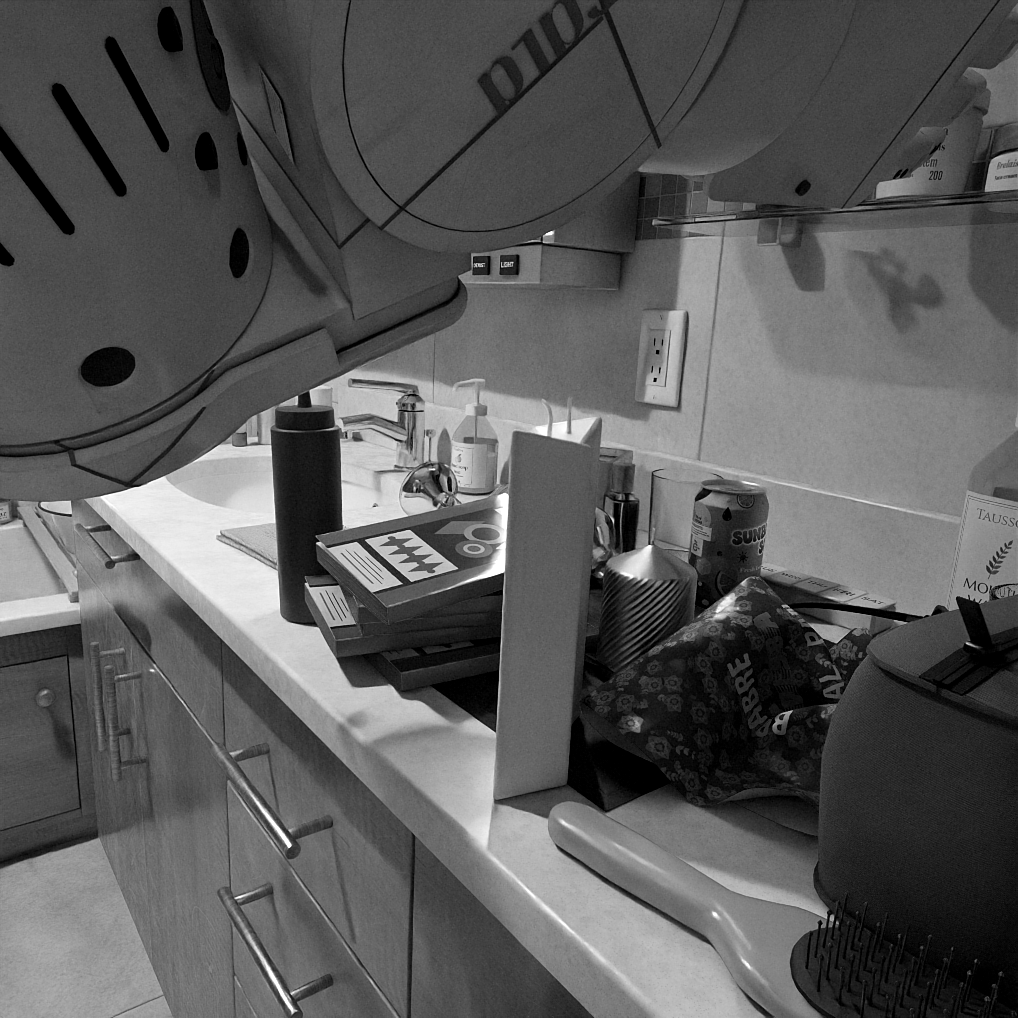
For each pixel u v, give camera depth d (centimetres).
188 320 12.9
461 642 61.5
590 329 110.6
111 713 109.9
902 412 77.8
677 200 96.5
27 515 209.5
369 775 50.0
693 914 35.3
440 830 43.6
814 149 22.0
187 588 78.4
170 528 94.2
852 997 30.0
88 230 10.6
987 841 30.3
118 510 101.0
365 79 11.0
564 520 42.0
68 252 10.6
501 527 64.6
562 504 41.7
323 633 60.7
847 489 83.2
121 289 11.6
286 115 12.4
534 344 120.4
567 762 46.0
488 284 109.3
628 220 100.5
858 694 35.2
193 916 101.9
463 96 12.0
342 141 11.5
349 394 164.8
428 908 51.3
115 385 12.8
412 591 54.8
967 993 30.1
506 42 11.7
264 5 11.0
